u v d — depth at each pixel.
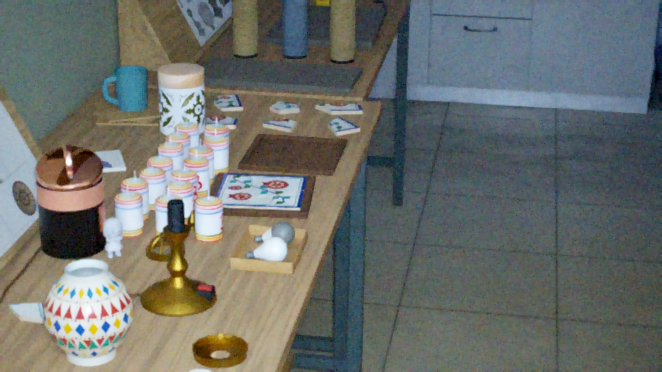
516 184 5.007
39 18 2.802
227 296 2.137
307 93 3.178
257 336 2.009
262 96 3.151
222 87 3.216
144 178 2.448
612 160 5.269
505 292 4.126
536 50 5.746
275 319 2.062
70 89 3.024
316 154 2.757
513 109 5.876
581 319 3.959
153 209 2.467
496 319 3.952
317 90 3.187
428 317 3.959
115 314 1.879
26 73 2.751
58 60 2.934
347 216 3.289
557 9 5.668
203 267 2.240
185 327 2.034
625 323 3.938
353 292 3.251
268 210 2.450
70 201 2.219
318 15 3.834
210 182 2.589
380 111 3.075
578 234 4.564
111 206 2.491
